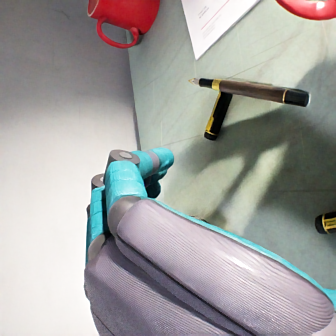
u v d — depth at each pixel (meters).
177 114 0.345
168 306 0.070
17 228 0.296
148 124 0.406
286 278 0.061
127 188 0.090
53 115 0.383
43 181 0.336
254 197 0.234
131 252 0.075
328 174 0.180
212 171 0.283
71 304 0.294
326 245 0.176
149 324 0.071
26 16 0.428
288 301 0.058
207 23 0.302
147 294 0.073
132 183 0.094
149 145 0.399
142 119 0.424
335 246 0.171
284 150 0.213
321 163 0.185
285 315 0.056
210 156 0.287
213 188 0.279
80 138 0.393
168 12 0.386
